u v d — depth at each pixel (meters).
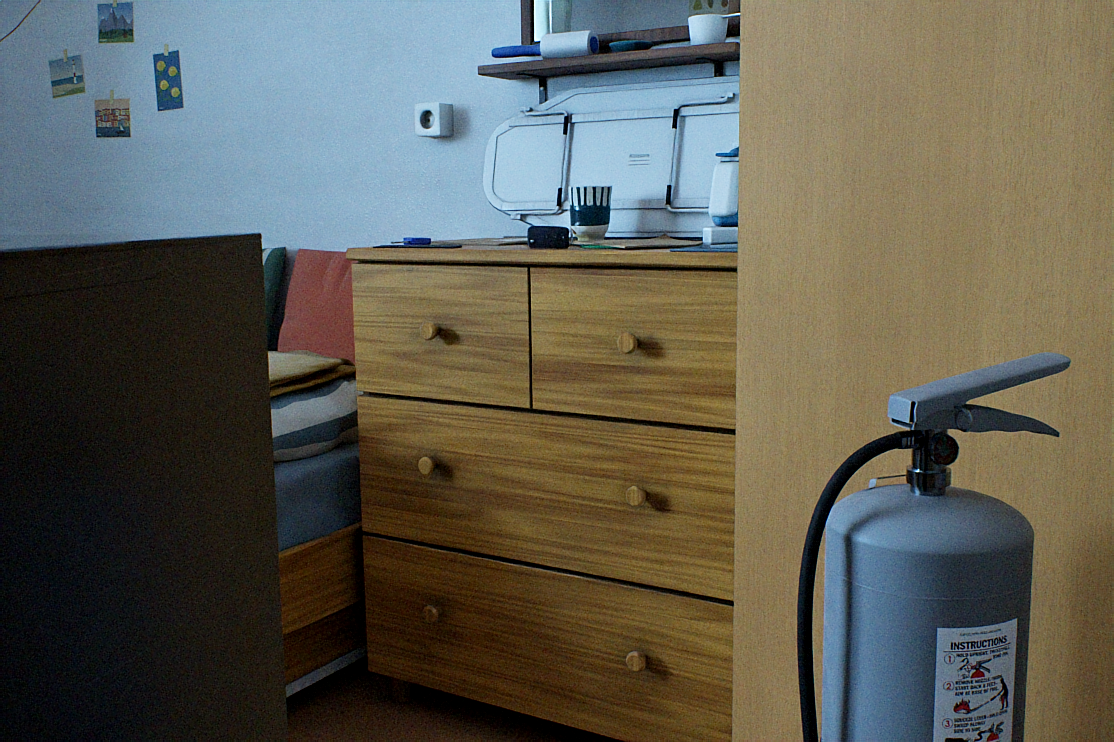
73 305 0.485
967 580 1.037
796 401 1.395
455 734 1.935
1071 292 1.211
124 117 2.884
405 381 1.896
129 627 0.533
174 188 2.820
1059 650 1.268
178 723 0.583
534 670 1.832
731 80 1.965
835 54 1.311
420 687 2.125
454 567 1.894
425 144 2.379
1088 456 1.224
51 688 0.471
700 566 1.642
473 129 2.308
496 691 1.882
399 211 2.442
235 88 2.658
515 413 1.783
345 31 2.454
